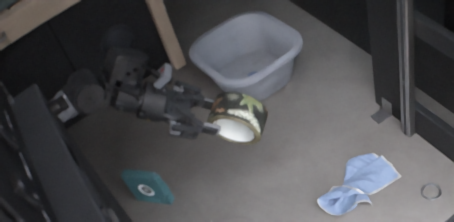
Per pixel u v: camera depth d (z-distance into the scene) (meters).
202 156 1.305
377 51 1.226
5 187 0.333
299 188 1.242
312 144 1.319
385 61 1.227
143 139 1.347
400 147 1.308
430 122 1.245
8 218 0.319
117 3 1.246
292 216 1.198
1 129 0.404
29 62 1.152
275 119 1.371
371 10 1.135
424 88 1.426
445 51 1.031
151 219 1.199
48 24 1.146
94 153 1.325
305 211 1.206
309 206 1.213
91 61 1.296
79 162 0.612
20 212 0.337
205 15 1.664
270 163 1.287
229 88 1.349
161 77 0.883
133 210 1.214
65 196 0.518
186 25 1.637
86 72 0.834
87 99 0.822
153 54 1.438
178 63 1.483
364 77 1.455
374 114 1.368
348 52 1.519
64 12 1.146
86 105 0.827
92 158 1.315
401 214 1.198
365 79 1.450
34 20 1.064
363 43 1.542
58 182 0.529
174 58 1.460
